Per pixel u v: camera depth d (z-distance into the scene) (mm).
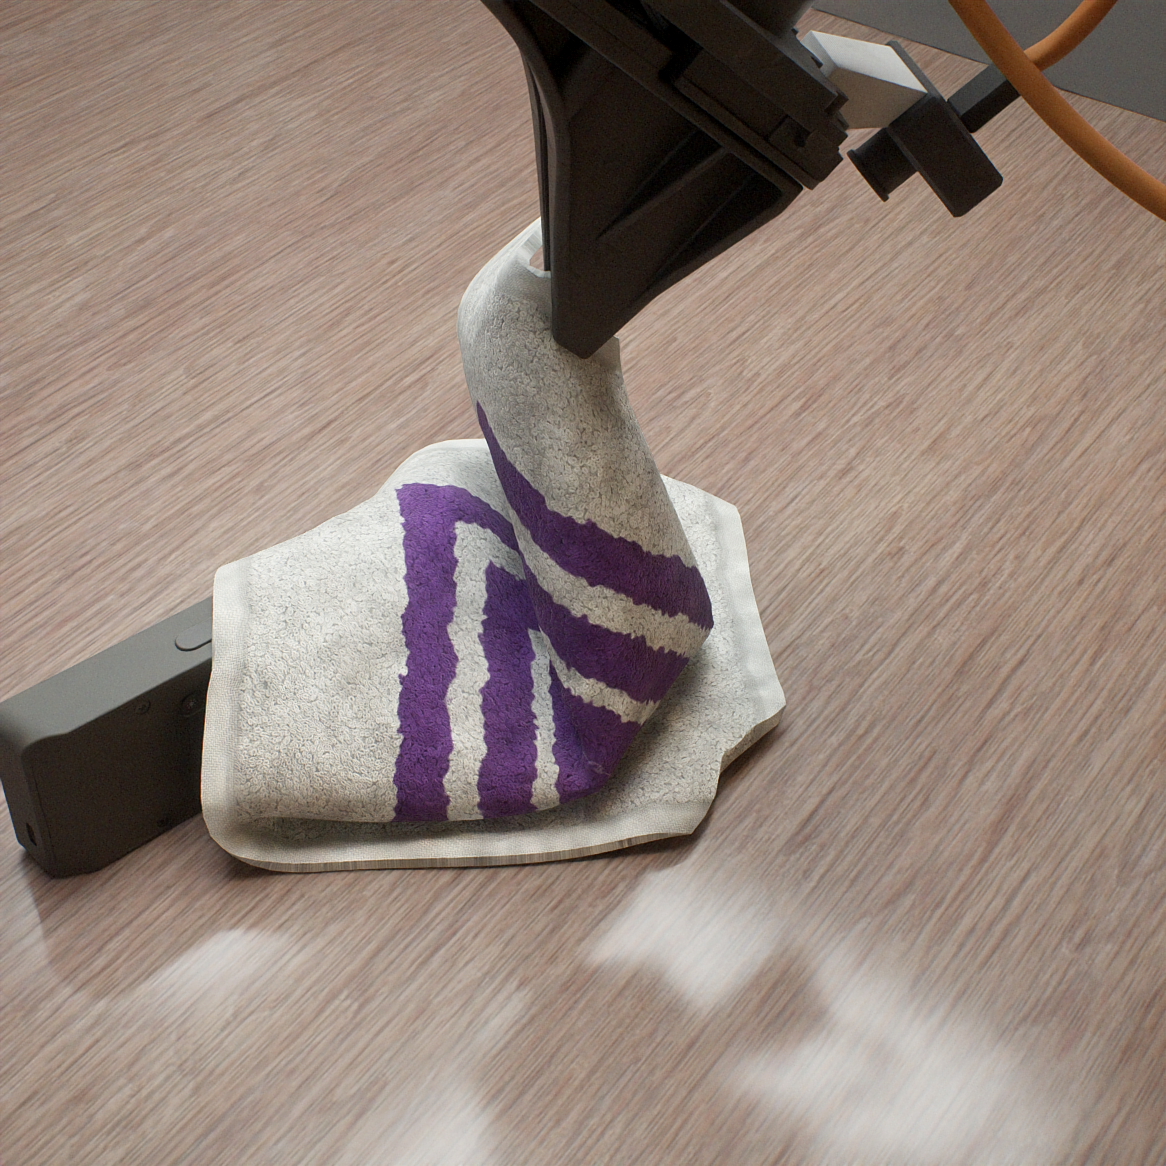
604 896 547
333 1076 500
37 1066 499
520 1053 506
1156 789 584
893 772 587
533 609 578
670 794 562
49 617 629
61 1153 480
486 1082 499
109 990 518
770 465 701
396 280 789
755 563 659
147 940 531
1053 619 642
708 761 570
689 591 559
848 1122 493
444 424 715
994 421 726
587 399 509
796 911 545
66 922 535
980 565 662
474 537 575
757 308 780
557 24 437
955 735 599
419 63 937
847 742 596
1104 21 900
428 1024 513
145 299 773
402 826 560
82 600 636
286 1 985
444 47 950
